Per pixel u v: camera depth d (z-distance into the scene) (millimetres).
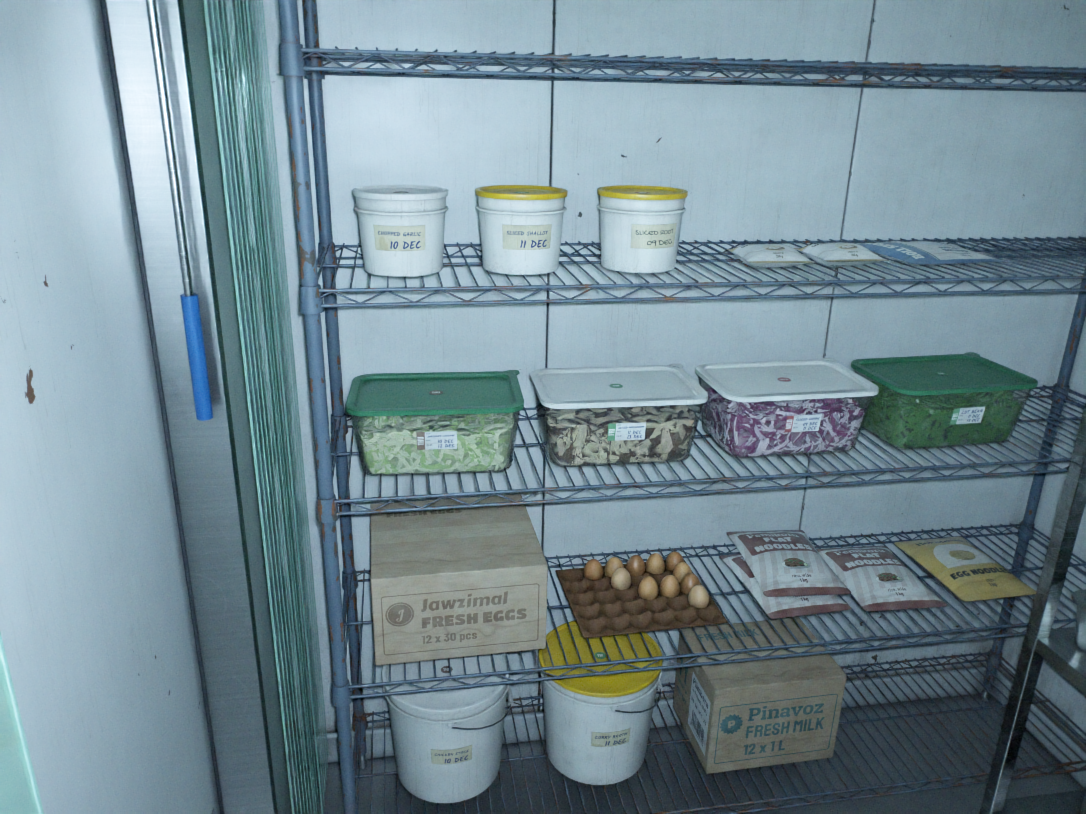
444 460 1516
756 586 1833
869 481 1602
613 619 1743
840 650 1736
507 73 1240
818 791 2081
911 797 2070
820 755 1956
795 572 1784
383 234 1352
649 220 1409
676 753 2191
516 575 1603
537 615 1643
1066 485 1581
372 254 1377
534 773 2117
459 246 1670
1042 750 2230
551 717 1868
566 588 1845
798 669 1902
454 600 1596
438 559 1619
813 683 1875
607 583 1869
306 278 1290
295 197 1252
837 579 1785
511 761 2154
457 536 1704
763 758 1926
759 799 2054
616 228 1432
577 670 1838
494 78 1620
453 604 1599
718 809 1835
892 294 1472
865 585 1834
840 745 2231
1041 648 1665
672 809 2019
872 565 1898
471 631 1627
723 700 1844
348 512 1443
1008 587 1855
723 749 1894
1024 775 1966
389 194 1321
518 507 1829
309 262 1283
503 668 1841
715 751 1891
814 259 1554
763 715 1881
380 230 1350
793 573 1781
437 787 1797
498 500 1858
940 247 1596
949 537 2079
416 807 2010
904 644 1760
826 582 1770
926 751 2217
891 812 2025
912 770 2153
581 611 1771
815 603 1781
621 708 1787
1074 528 1591
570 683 1798
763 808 1858
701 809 1824
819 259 1526
